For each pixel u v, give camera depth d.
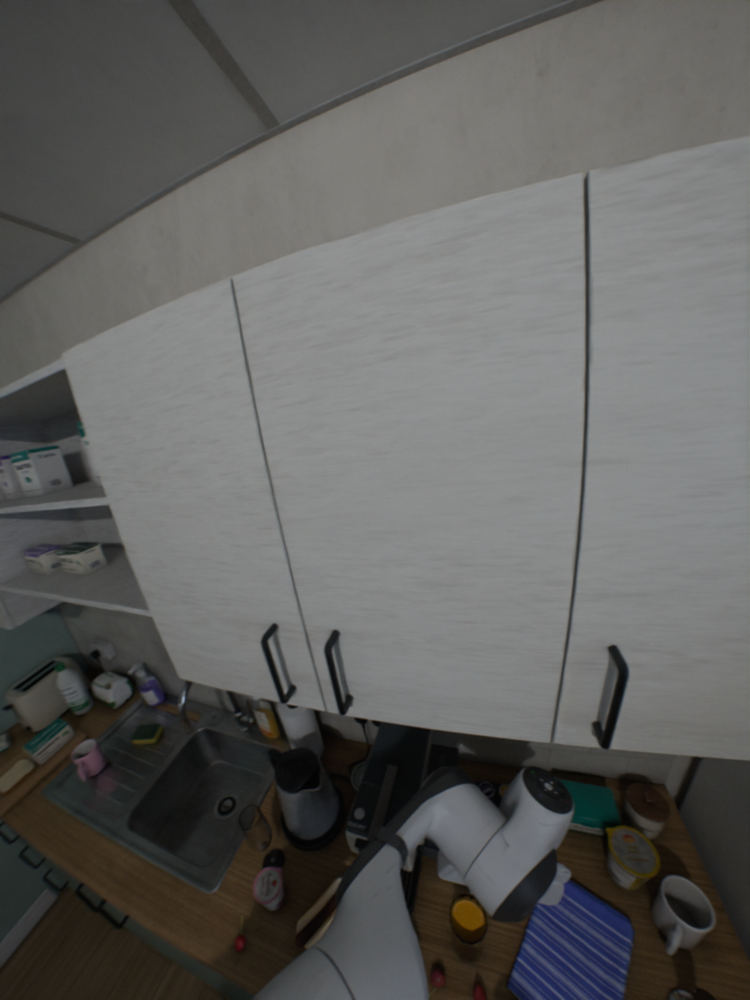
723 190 0.199
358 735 1.020
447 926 0.578
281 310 0.331
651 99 0.379
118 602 0.671
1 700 1.174
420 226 0.269
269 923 0.612
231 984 0.710
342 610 0.442
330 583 0.432
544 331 0.269
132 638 1.255
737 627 0.296
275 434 0.383
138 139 0.487
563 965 0.493
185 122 0.476
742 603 0.288
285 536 0.428
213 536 0.469
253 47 0.381
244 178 0.576
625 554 0.310
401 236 0.276
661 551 0.298
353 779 0.894
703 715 0.338
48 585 0.815
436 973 0.502
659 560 0.301
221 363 0.373
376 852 0.319
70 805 0.881
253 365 0.362
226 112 0.473
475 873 0.339
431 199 0.506
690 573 0.295
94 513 1.054
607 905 0.552
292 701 0.547
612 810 0.665
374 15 0.362
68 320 0.825
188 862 0.731
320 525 0.406
